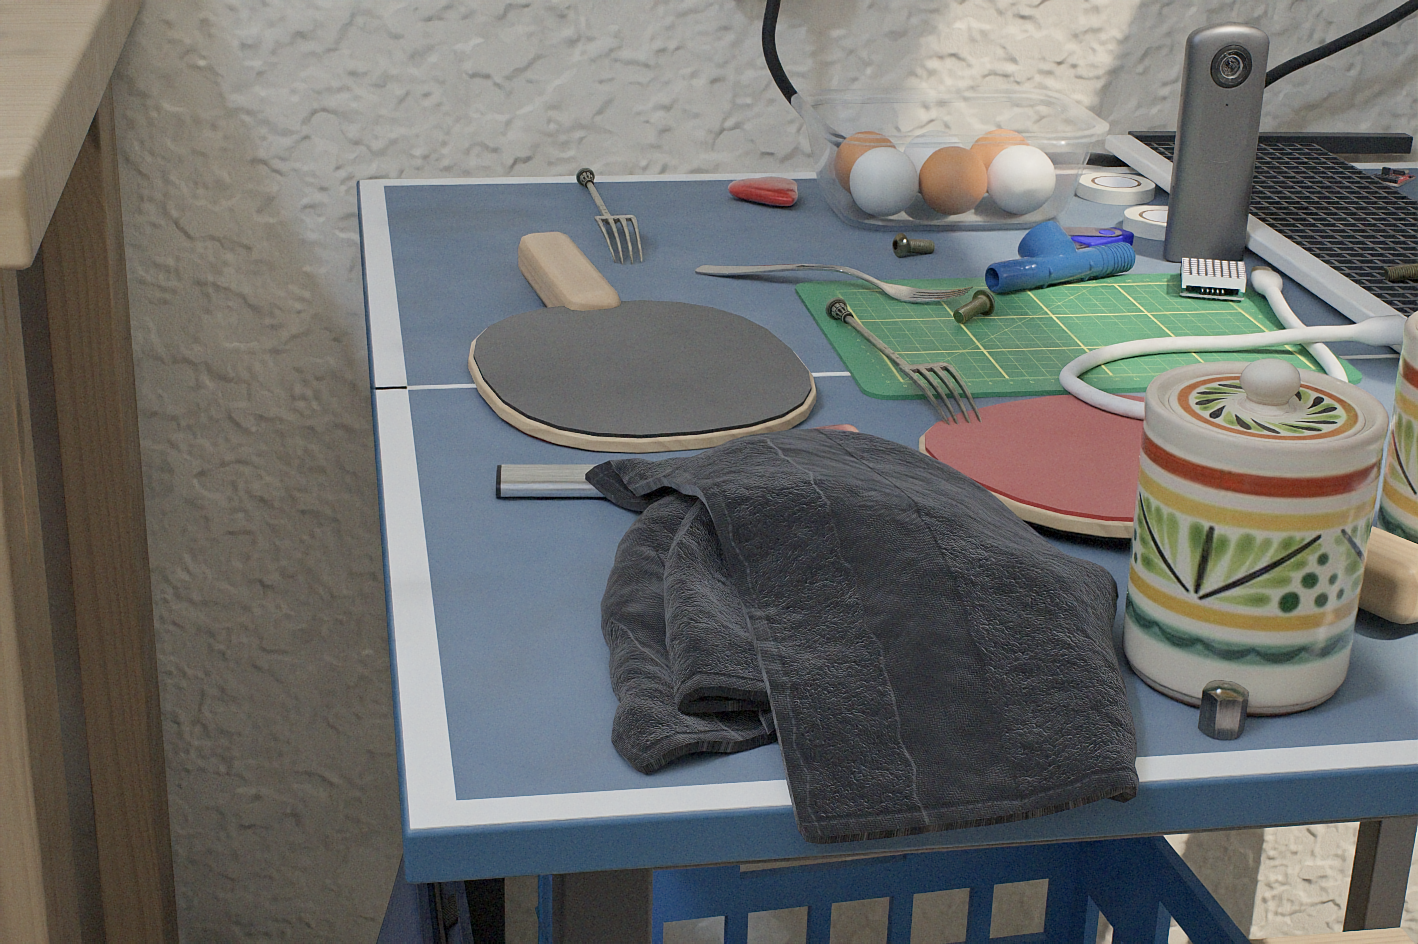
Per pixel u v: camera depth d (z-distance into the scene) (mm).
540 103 1346
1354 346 1060
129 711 1341
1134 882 1203
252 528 1420
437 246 1184
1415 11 1420
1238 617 683
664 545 763
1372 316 1064
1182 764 669
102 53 1036
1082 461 872
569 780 651
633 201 1283
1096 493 835
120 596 1311
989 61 1384
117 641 1322
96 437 1272
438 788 644
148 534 1409
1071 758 652
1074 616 697
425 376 986
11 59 933
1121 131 1417
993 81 1390
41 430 1371
